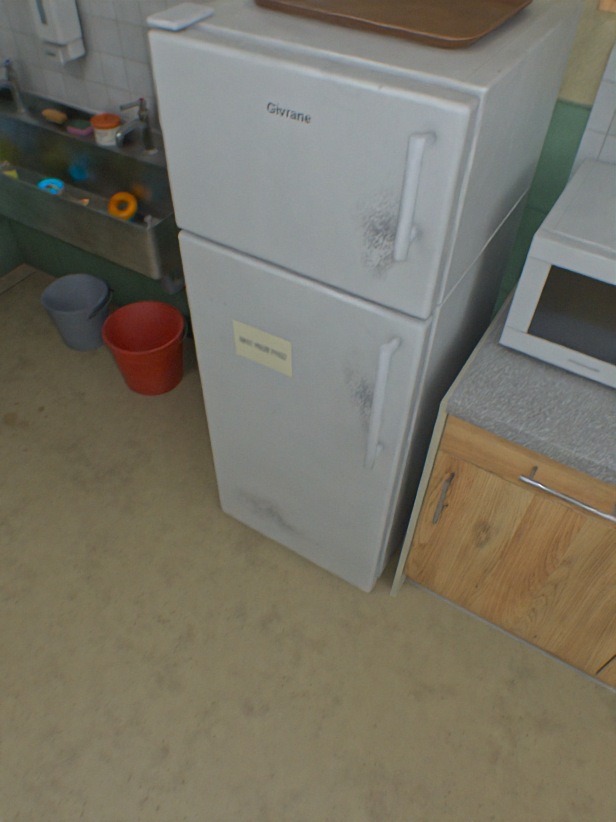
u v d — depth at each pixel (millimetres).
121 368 2314
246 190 1069
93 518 2029
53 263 2832
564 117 1311
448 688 1687
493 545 1443
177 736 1594
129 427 2293
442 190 874
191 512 2052
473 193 972
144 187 1981
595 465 1084
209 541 1980
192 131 1048
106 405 2365
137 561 1928
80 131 2020
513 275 1621
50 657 1723
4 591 1852
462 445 1280
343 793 1513
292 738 1596
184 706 1644
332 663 1728
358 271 1053
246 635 1777
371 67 879
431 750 1582
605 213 1122
